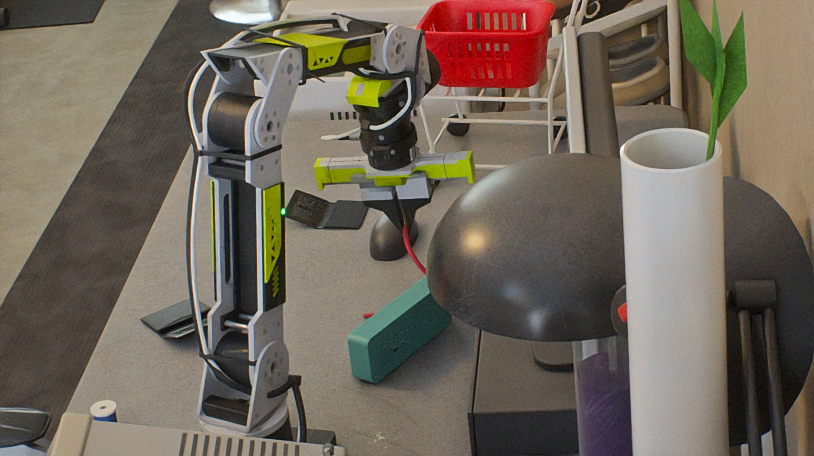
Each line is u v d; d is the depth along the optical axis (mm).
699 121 2935
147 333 2163
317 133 2661
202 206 2468
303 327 2149
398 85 1978
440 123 2660
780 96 1382
